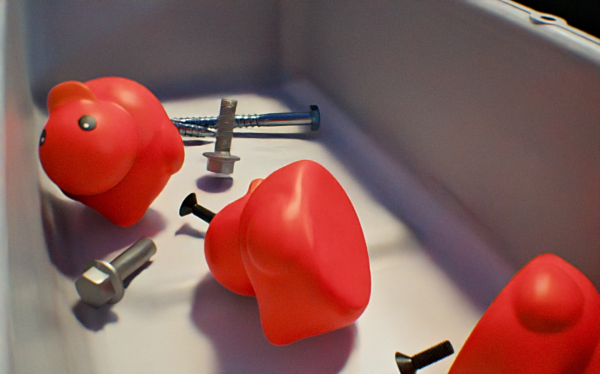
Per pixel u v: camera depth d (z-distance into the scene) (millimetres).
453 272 354
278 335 266
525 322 212
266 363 283
